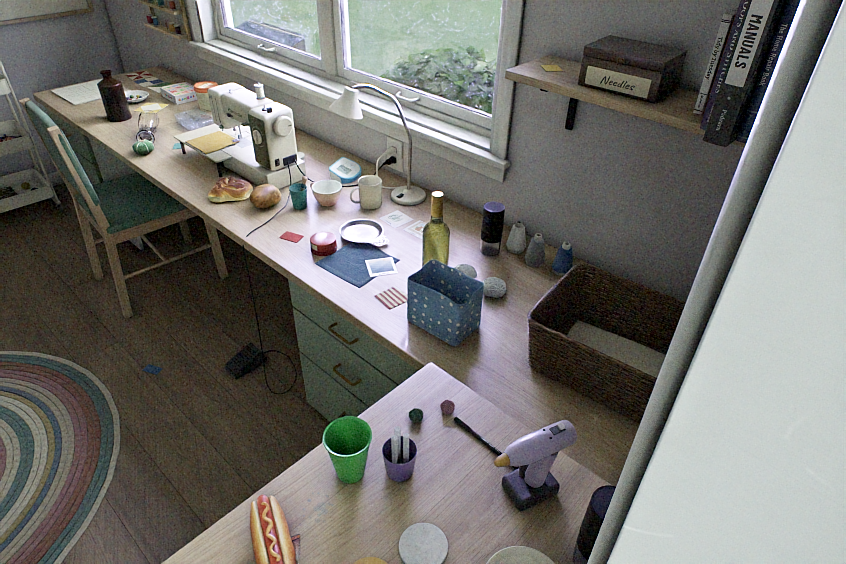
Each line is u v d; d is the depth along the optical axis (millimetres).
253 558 912
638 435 174
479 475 1038
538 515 978
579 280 1511
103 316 2678
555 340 1288
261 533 901
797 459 122
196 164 2280
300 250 1805
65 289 2836
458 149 1898
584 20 1457
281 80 2441
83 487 1960
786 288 108
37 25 3273
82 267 2984
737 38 995
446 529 955
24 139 3078
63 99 2836
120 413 2223
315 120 2463
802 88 106
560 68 1457
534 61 1510
